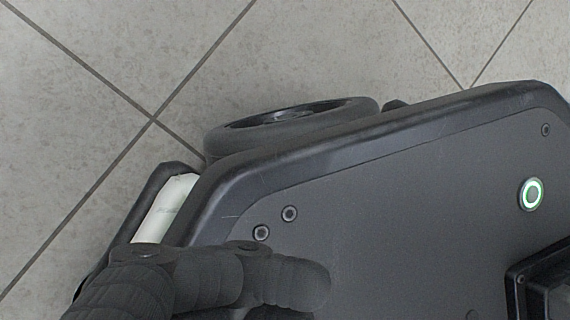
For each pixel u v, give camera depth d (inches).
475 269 8.90
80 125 14.18
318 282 3.80
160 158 15.43
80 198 14.47
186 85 15.48
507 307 9.48
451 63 20.70
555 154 9.52
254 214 6.59
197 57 15.52
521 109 8.90
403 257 8.01
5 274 13.81
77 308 2.40
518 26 22.31
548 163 9.46
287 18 16.80
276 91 17.01
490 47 21.66
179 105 15.47
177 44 15.16
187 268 3.48
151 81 14.95
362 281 7.67
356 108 11.53
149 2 14.59
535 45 23.05
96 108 14.32
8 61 13.10
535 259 9.44
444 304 8.64
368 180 7.43
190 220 6.45
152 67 14.90
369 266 7.69
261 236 6.69
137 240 8.97
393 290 8.01
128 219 11.59
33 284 14.20
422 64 19.95
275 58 16.81
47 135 13.81
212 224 6.36
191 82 15.54
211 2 15.47
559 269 9.37
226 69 16.03
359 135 7.35
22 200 13.75
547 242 9.82
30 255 14.05
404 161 7.72
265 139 10.85
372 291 7.80
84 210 14.57
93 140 14.41
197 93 15.69
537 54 23.21
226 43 15.90
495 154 8.70
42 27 13.36
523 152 9.06
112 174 14.80
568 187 9.88
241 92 16.40
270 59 16.72
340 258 7.40
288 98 17.27
